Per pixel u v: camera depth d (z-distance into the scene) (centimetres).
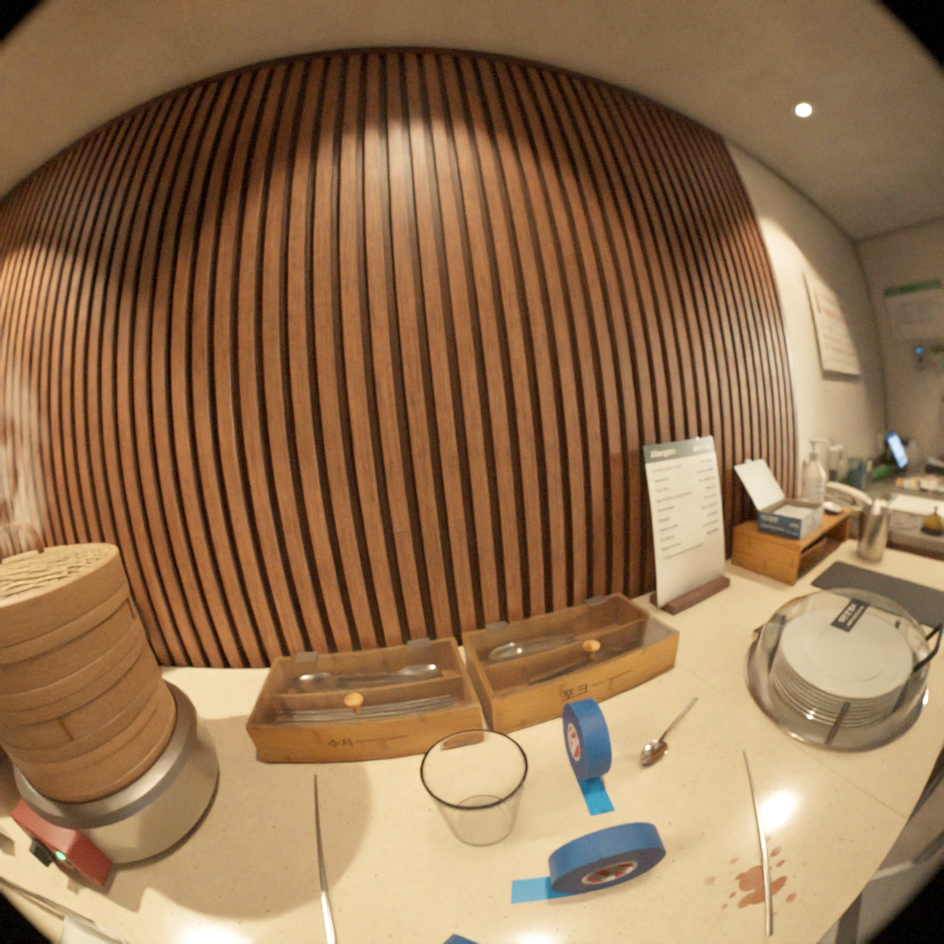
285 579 51.7
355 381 51.4
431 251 52.0
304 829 21.5
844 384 84.4
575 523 60.5
